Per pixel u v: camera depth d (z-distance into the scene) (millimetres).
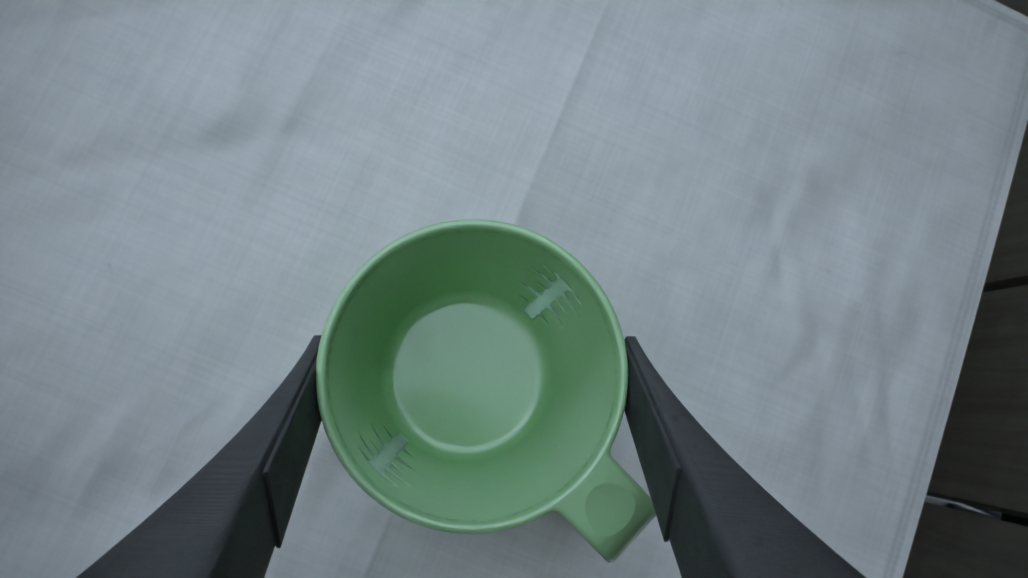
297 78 276
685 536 143
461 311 263
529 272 228
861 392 285
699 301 283
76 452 246
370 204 272
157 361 254
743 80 300
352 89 278
